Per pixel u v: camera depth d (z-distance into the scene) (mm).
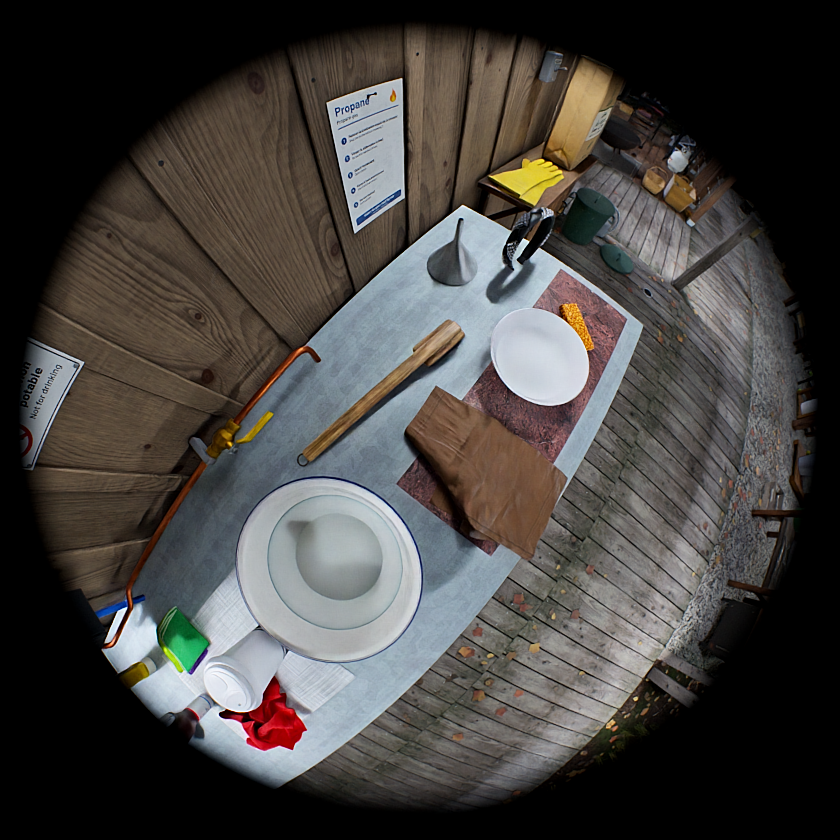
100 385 200
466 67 258
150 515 376
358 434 467
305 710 339
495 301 537
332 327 515
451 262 508
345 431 468
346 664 371
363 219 392
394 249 546
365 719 341
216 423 428
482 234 585
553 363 494
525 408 483
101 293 155
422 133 338
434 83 259
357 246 435
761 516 1218
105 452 241
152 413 291
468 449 440
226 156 172
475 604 403
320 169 265
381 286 540
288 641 298
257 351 416
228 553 410
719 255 1248
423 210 519
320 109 195
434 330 478
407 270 551
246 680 225
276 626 309
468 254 510
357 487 351
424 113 303
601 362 510
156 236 173
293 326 443
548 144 577
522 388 478
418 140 337
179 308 248
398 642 385
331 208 329
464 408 478
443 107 314
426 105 290
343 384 488
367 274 533
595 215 1480
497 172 590
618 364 511
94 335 165
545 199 567
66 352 143
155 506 380
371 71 191
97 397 202
